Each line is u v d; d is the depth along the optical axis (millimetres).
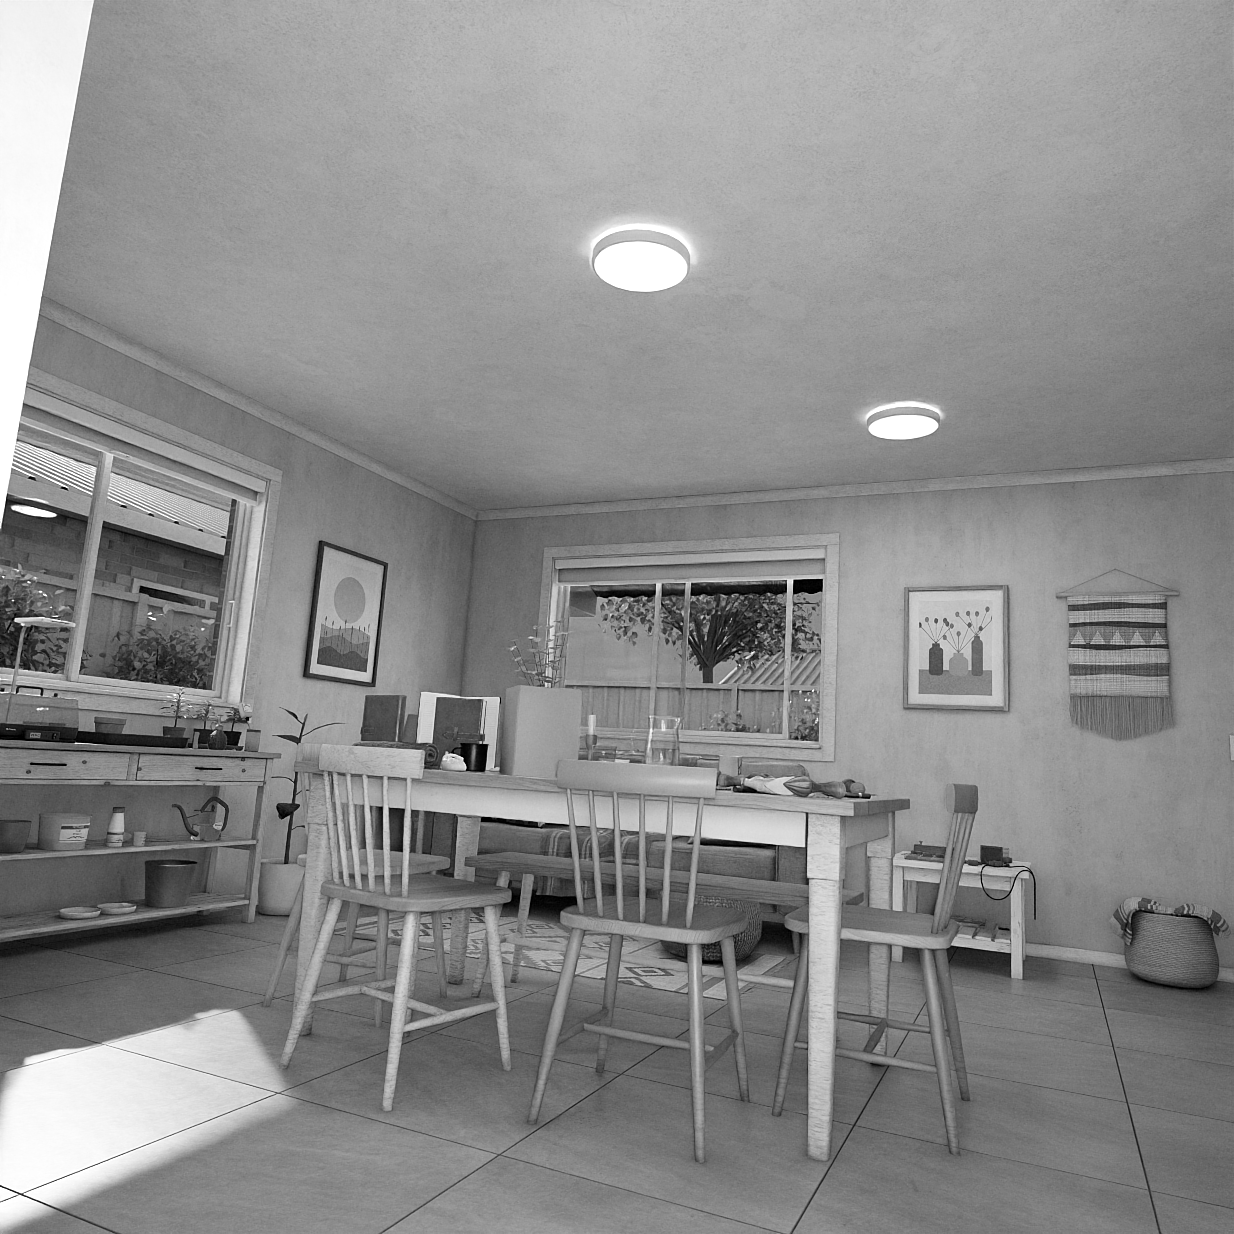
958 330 3396
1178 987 3966
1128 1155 2078
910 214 2721
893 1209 1744
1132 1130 2235
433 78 2293
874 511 5215
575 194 2726
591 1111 2138
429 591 5879
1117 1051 2916
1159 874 4343
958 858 2220
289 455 4804
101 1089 2086
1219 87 2163
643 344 3669
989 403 4025
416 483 5728
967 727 4810
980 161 2471
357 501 5274
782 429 4481
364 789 2262
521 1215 1632
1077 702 4615
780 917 5031
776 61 2168
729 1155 1942
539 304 3399
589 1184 1768
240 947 3602
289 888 4324
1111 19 1992
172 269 3312
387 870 2240
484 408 4452
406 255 3120
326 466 5050
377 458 5322
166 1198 1613
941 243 2857
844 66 2171
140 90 2401
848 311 3308
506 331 3631
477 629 6211
